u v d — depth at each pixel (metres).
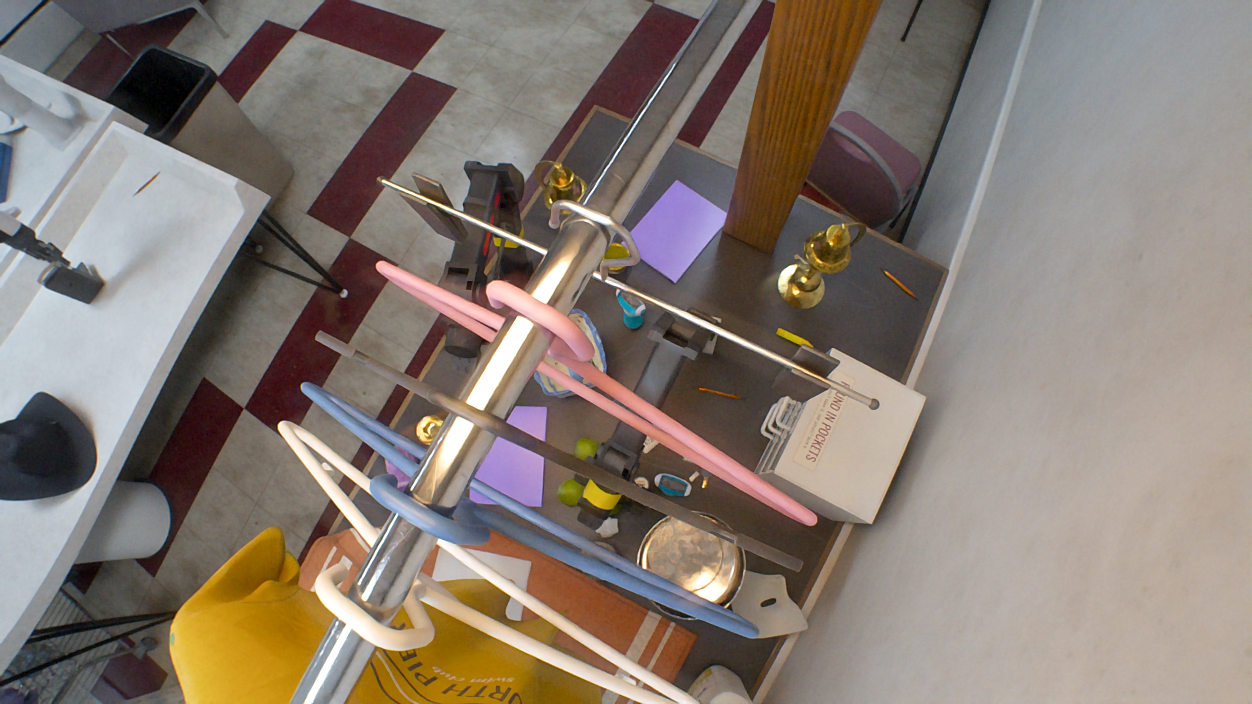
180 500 2.266
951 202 1.743
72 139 1.777
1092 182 0.830
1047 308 0.824
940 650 0.662
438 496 0.249
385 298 2.439
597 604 1.233
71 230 1.657
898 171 1.912
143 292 1.590
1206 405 0.435
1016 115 1.406
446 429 0.257
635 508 1.143
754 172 1.132
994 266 1.136
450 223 0.395
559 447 1.327
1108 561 0.465
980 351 1.020
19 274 1.574
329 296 2.460
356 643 0.235
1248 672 0.318
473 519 0.280
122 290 1.598
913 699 0.655
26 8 2.825
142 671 2.082
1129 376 0.557
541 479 1.302
